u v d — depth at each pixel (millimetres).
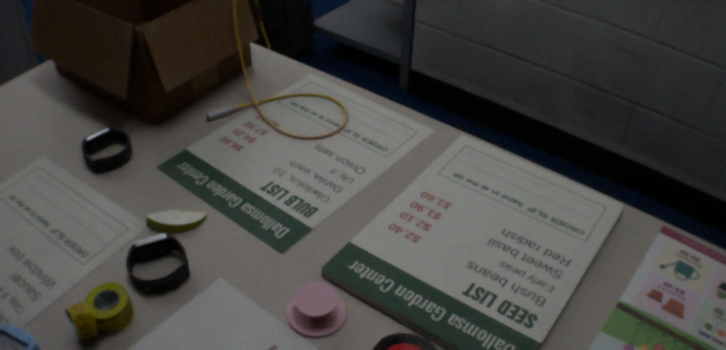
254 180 743
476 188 728
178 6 964
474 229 678
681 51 1565
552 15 1749
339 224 693
